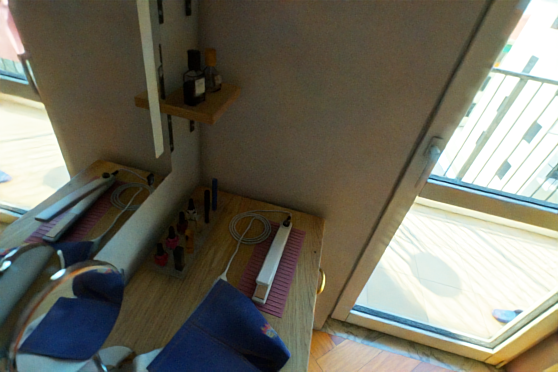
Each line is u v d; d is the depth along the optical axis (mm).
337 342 1443
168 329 646
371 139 827
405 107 757
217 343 633
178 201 910
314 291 772
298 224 957
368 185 917
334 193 963
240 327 641
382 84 736
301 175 951
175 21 645
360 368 1365
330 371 1336
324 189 963
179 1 641
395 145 822
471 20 624
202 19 740
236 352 620
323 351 1400
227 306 693
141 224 718
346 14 667
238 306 688
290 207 1041
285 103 821
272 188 1008
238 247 849
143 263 764
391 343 1478
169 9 611
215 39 762
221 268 786
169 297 703
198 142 952
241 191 1047
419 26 650
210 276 763
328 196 976
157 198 767
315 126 841
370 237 1163
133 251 713
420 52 678
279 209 1000
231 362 607
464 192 948
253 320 649
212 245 841
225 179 1031
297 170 943
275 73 779
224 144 946
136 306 675
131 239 690
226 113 879
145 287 714
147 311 670
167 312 674
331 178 932
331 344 1431
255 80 801
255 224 930
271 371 606
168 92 690
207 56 688
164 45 626
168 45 641
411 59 690
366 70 726
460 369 1427
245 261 815
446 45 659
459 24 632
